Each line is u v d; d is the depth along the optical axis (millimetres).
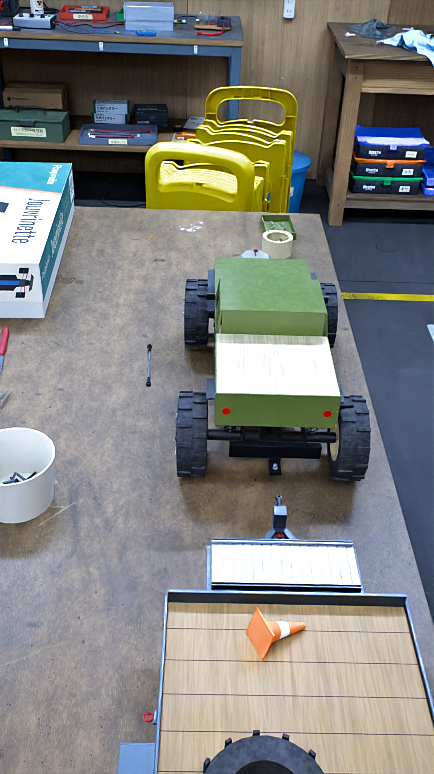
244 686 672
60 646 765
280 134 2235
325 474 985
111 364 1171
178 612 734
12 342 1211
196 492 950
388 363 2524
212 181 1909
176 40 3002
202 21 3167
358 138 3250
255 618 703
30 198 1417
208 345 1225
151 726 700
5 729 693
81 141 3272
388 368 2500
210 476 975
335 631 722
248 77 3562
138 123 3498
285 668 688
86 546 872
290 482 971
